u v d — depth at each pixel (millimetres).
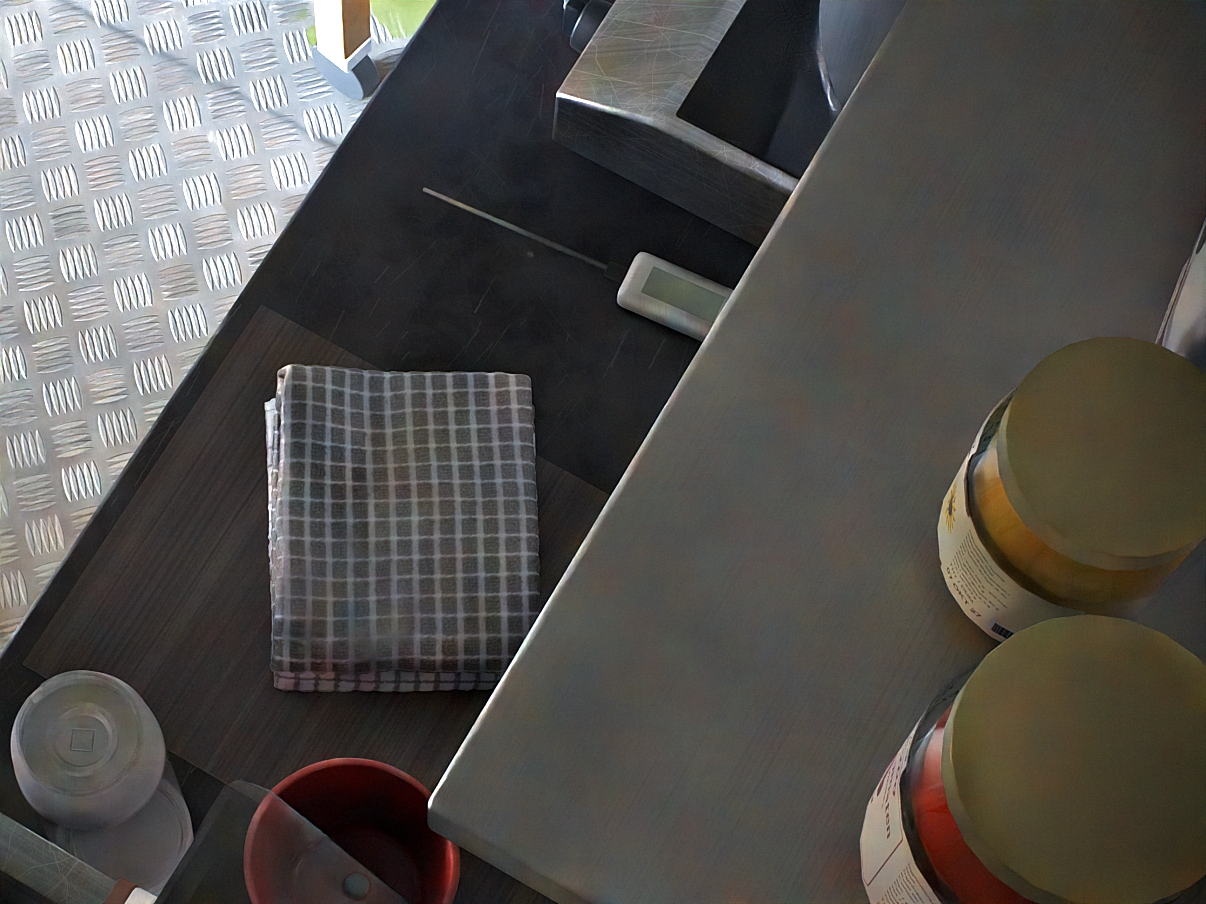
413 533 1450
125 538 1522
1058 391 777
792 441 878
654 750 842
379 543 1449
